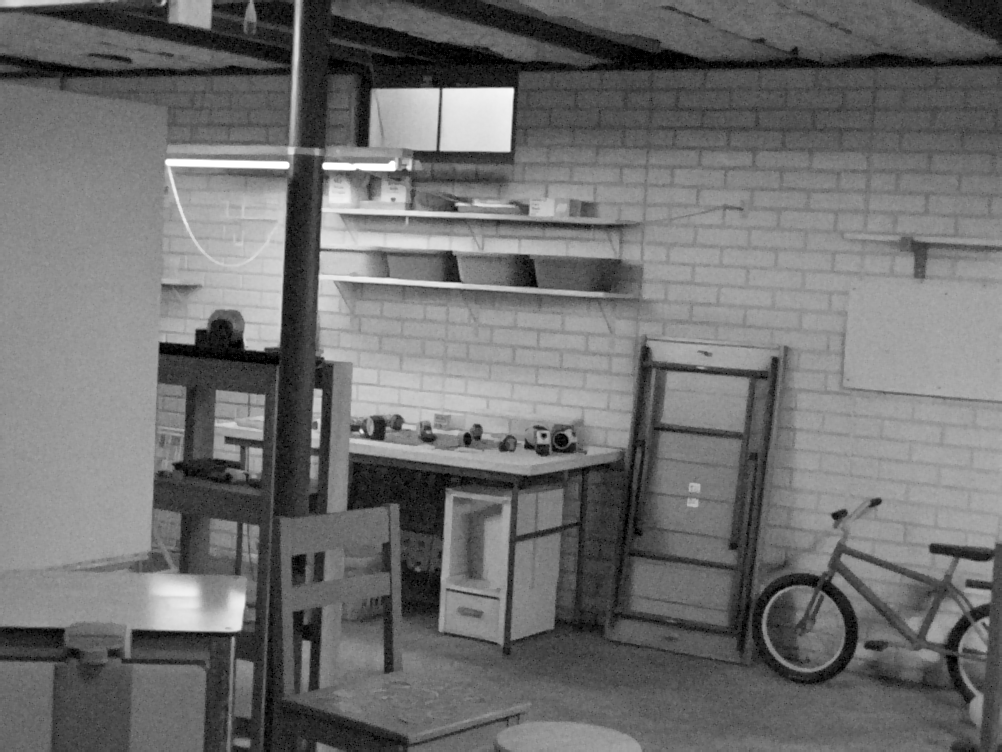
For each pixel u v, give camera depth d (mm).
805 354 6361
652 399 6578
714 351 6514
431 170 7211
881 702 5878
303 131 4076
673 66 6667
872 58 6352
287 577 3876
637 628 6553
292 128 4090
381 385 7385
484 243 7082
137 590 2920
